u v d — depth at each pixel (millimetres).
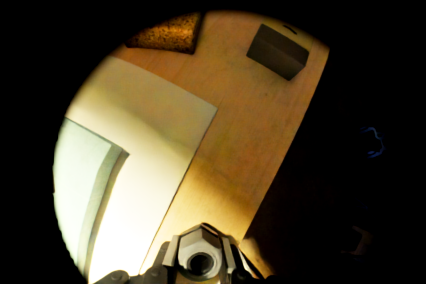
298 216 1351
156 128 117
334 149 1379
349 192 1452
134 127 113
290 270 1383
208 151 130
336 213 1436
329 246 1453
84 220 96
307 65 141
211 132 129
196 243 90
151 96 114
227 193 135
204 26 120
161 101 116
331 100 1342
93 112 106
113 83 107
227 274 85
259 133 137
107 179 111
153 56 115
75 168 91
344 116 1383
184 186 128
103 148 94
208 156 130
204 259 106
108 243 115
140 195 118
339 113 1368
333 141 1371
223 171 133
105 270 116
